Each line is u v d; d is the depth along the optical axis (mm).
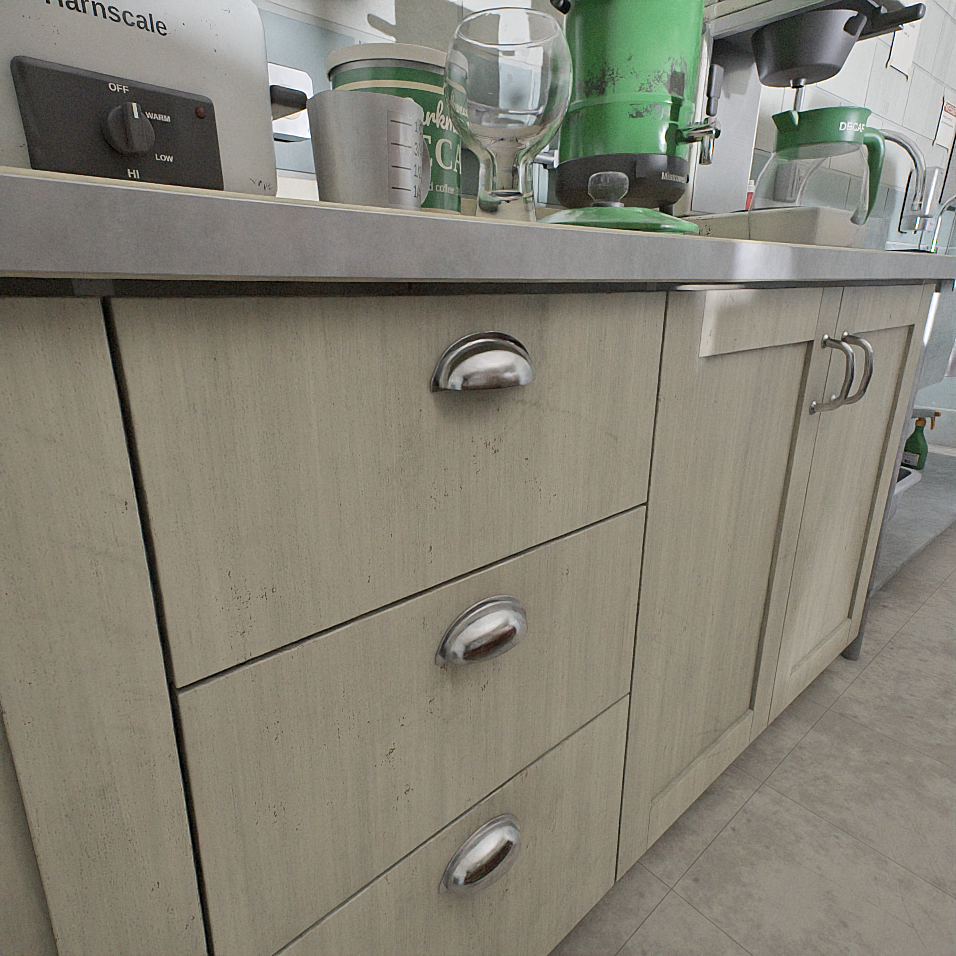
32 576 298
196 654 361
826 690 1386
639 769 799
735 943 865
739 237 1077
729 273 614
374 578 436
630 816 812
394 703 478
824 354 899
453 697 523
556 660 615
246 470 356
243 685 386
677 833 1027
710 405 725
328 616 417
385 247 352
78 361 290
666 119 868
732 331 703
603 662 678
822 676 1434
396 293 418
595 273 479
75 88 410
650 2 821
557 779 668
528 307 478
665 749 860
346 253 337
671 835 1023
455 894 588
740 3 1010
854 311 937
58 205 251
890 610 1724
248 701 391
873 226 2451
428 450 443
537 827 662
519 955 695
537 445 522
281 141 908
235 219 295
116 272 269
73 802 335
